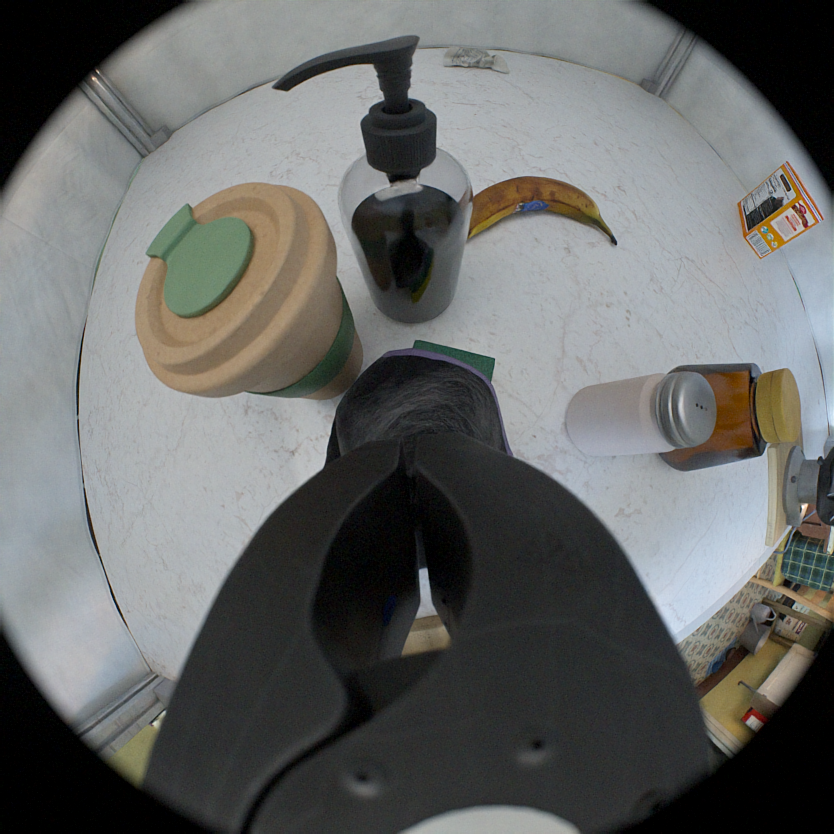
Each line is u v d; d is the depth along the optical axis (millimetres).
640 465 197
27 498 112
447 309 215
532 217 222
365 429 160
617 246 218
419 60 273
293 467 207
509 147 234
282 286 75
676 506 191
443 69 265
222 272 73
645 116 253
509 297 214
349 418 178
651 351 206
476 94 251
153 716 115
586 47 218
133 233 249
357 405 183
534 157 232
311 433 209
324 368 136
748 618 747
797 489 141
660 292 212
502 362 209
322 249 81
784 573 374
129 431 216
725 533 183
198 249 75
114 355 227
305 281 80
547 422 204
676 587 181
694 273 213
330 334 122
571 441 202
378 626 61
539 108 246
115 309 234
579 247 218
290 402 212
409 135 71
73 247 188
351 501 53
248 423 211
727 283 211
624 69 248
